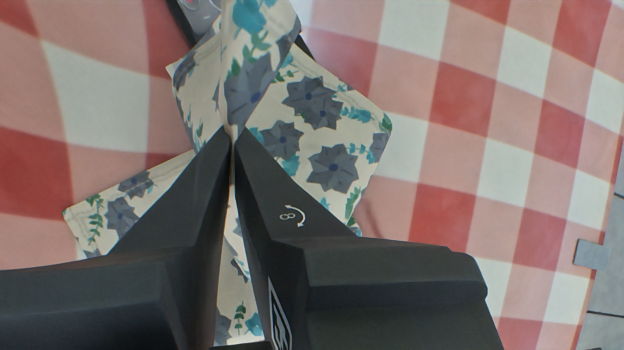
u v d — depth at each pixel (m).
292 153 0.162
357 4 0.164
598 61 0.212
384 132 0.171
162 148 0.164
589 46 0.207
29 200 0.153
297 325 0.063
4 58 0.137
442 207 0.221
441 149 0.208
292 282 0.062
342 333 0.055
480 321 0.063
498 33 0.189
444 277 0.057
